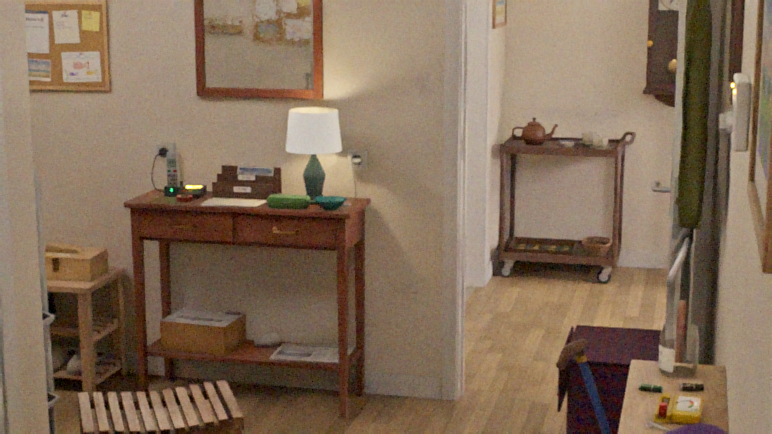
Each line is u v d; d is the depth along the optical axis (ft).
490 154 22.038
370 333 16.386
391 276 16.161
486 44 21.050
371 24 15.569
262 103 16.115
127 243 16.974
